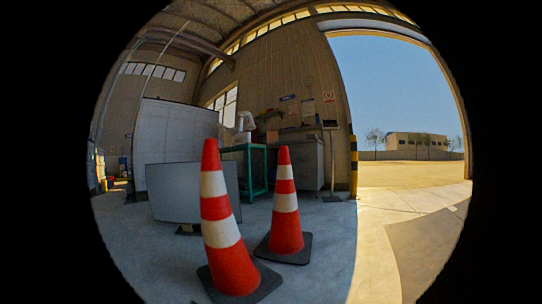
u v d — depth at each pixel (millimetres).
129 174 2071
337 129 1573
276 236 630
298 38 2297
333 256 538
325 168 2260
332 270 426
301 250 623
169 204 688
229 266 300
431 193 750
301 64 2365
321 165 1943
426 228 297
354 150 1500
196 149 2072
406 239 377
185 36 1400
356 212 1076
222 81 4168
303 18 1980
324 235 788
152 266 193
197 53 4380
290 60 2501
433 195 666
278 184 663
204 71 5300
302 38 2235
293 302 259
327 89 2131
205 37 3402
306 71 2323
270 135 2212
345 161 2053
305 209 1352
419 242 256
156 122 1249
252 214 1247
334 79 2020
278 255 587
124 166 1920
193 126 1973
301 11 2106
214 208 324
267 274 429
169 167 700
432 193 731
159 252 343
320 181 1872
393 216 757
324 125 1580
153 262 228
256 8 2251
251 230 914
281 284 376
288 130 2469
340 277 360
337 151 2125
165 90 3753
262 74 3003
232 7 1790
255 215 1224
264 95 2961
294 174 1897
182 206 738
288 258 557
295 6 2024
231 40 3899
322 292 293
